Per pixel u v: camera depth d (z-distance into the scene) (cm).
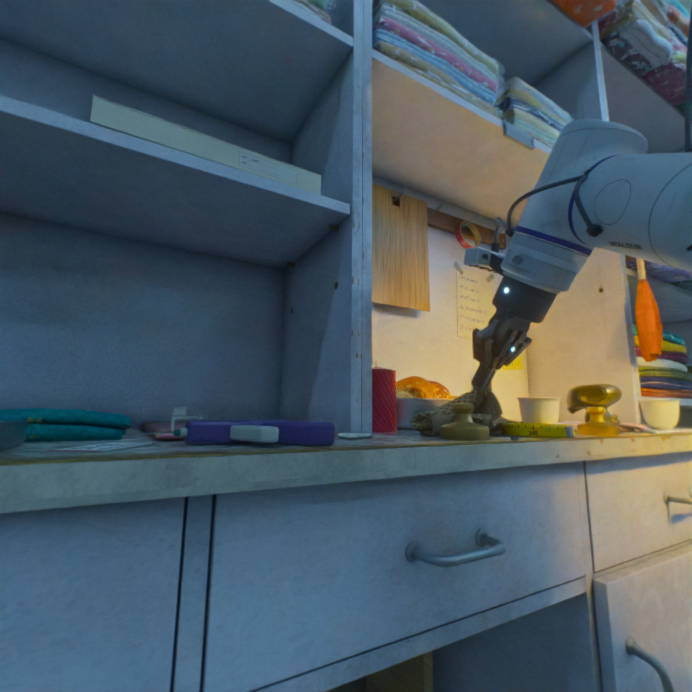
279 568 31.7
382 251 97.0
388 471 34.9
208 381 75.4
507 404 117.3
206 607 29.4
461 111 81.5
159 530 27.9
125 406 67.9
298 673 31.3
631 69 127.0
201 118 82.2
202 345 75.8
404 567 37.5
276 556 31.7
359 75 66.9
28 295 63.4
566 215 45.5
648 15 116.8
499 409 56.7
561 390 113.9
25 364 61.9
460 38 84.3
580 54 118.6
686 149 42.0
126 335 69.5
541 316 53.3
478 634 64.8
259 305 82.7
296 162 87.2
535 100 98.4
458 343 110.6
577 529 51.6
